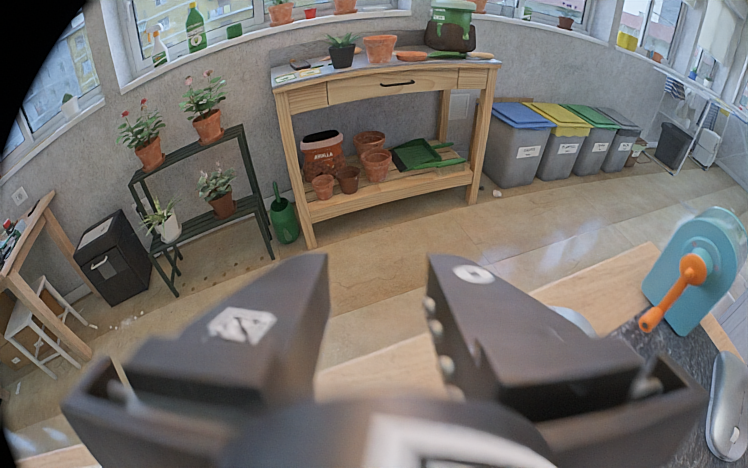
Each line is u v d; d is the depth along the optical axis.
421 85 1.083
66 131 0.566
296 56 1.053
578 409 0.059
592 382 0.056
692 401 0.053
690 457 0.169
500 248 1.530
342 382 0.204
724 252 0.172
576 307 0.255
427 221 1.613
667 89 1.839
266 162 1.418
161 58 0.716
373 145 1.436
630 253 0.303
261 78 1.072
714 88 2.557
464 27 1.042
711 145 2.575
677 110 2.170
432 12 1.139
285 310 0.079
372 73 0.963
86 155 0.727
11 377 0.621
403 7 1.146
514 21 1.303
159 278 1.283
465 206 1.710
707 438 0.174
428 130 1.732
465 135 1.866
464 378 0.074
